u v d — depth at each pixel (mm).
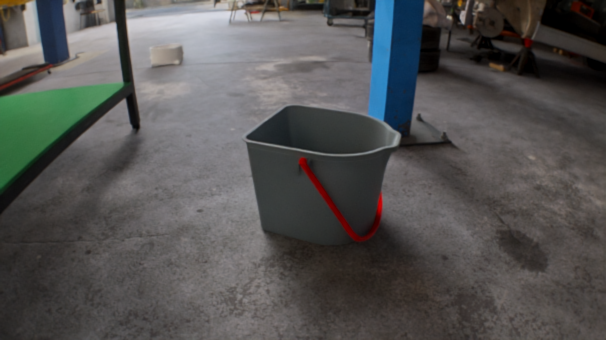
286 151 778
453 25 7692
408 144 1422
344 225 808
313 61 2925
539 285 726
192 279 771
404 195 1097
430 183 1163
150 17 9764
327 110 1013
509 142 1494
